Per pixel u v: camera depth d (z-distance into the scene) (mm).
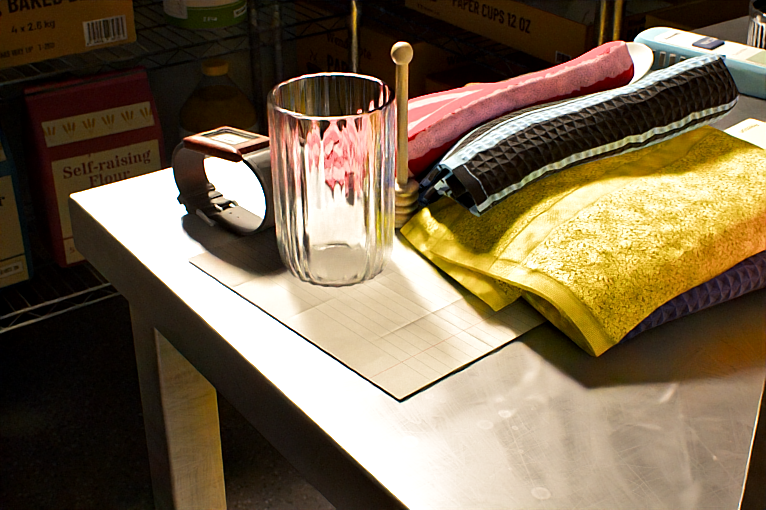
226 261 626
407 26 2309
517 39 1945
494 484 462
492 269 572
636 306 538
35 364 2127
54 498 1794
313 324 568
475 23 2026
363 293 595
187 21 2046
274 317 576
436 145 665
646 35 913
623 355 545
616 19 1697
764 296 595
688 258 551
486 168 596
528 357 544
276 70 2612
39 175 2047
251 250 637
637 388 521
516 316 575
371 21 2340
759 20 918
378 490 463
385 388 519
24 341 2197
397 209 652
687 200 579
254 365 539
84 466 1864
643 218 566
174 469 755
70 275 2426
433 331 562
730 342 556
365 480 471
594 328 533
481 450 481
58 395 2039
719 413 504
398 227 657
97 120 2053
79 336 2213
